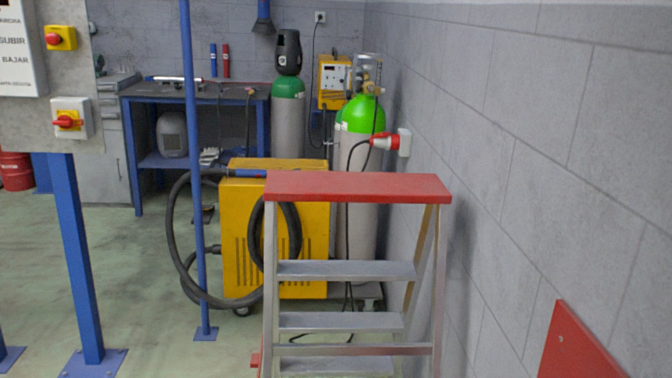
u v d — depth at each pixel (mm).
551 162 831
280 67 3055
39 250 2800
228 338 2153
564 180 789
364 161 2110
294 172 1232
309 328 1497
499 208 1047
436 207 1183
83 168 3257
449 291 1387
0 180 3783
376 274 1361
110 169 3272
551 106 835
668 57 568
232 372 1959
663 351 567
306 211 2083
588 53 729
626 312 633
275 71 3622
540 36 879
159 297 2420
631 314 623
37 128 1587
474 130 1209
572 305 759
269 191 1102
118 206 3400
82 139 1550
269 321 1149
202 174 2061
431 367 1200
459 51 1339
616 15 665
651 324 588
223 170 2073
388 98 2453
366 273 1363
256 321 2276
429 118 1645
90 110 1565
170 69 3567
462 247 1282
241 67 3595
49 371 1918
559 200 803
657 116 584
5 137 1591
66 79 1536
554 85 826
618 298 649
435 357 1189
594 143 710
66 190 1677
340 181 1185
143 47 3498
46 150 1615
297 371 1650
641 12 616
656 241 582
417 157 1806
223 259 2143
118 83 3089
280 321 1522
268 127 3643
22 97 1548
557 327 780
